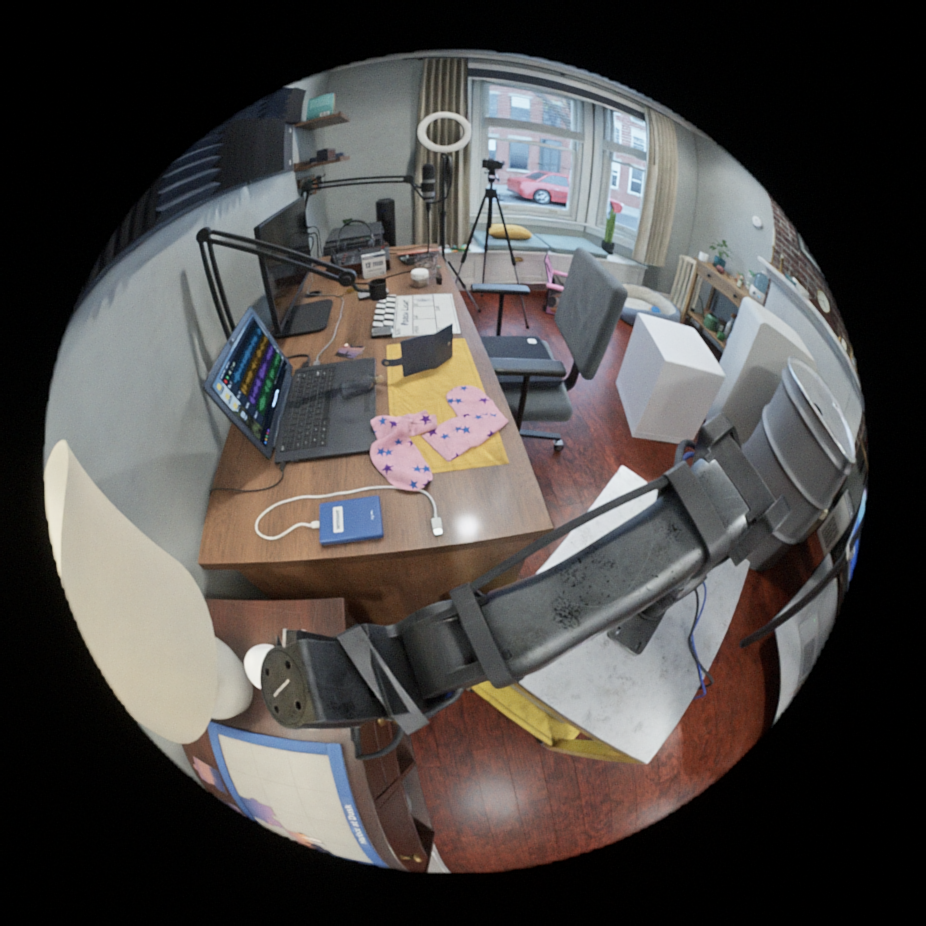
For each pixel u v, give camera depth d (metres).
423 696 0.204
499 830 0.644
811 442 0.790
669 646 0.476
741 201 1.436
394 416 0.787
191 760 0.224
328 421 0.764
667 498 0.193
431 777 0.823
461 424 0.765
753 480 0.163
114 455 0.356
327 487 0.665
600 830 0.543
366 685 0.203
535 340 1.412
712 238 2.161
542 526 0.620
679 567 0.172
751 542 0.173
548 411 1.229
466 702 1.018
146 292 0.400
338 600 0.468
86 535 0.114
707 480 0.179
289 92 0.485
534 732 0.784
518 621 0.197
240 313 0.893
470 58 0.952
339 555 0.577
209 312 0.694
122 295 0.317
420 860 0.202
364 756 0.219
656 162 1.734
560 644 0.184
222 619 0.426
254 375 0.692
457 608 0.206
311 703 0.163
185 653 0.187
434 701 0.223
